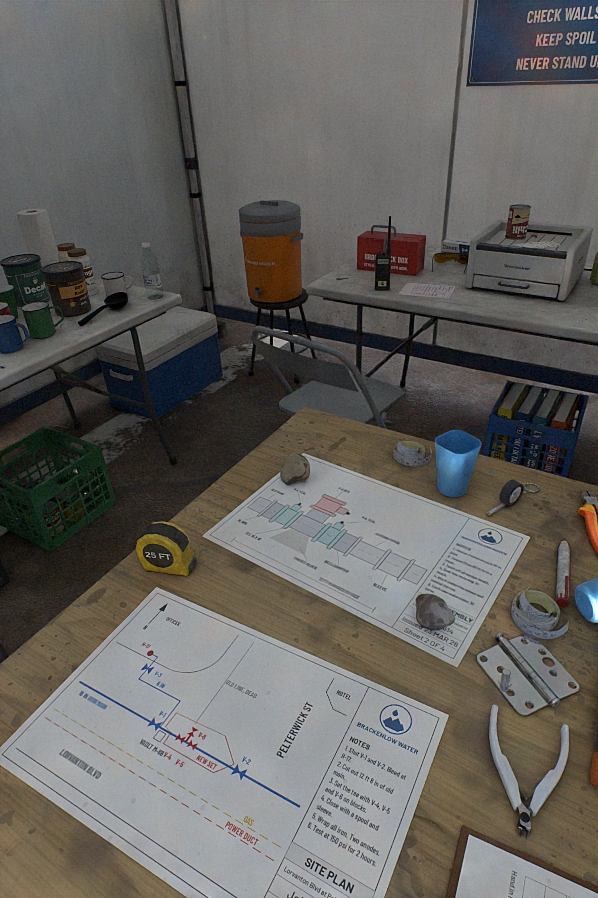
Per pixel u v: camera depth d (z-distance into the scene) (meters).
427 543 0.894
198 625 0.781
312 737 0.646
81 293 2.110
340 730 0.651
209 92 3.028
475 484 1.013
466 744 0.633
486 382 3.133
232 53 2.863
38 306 1.980
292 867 0.542
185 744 0.645
